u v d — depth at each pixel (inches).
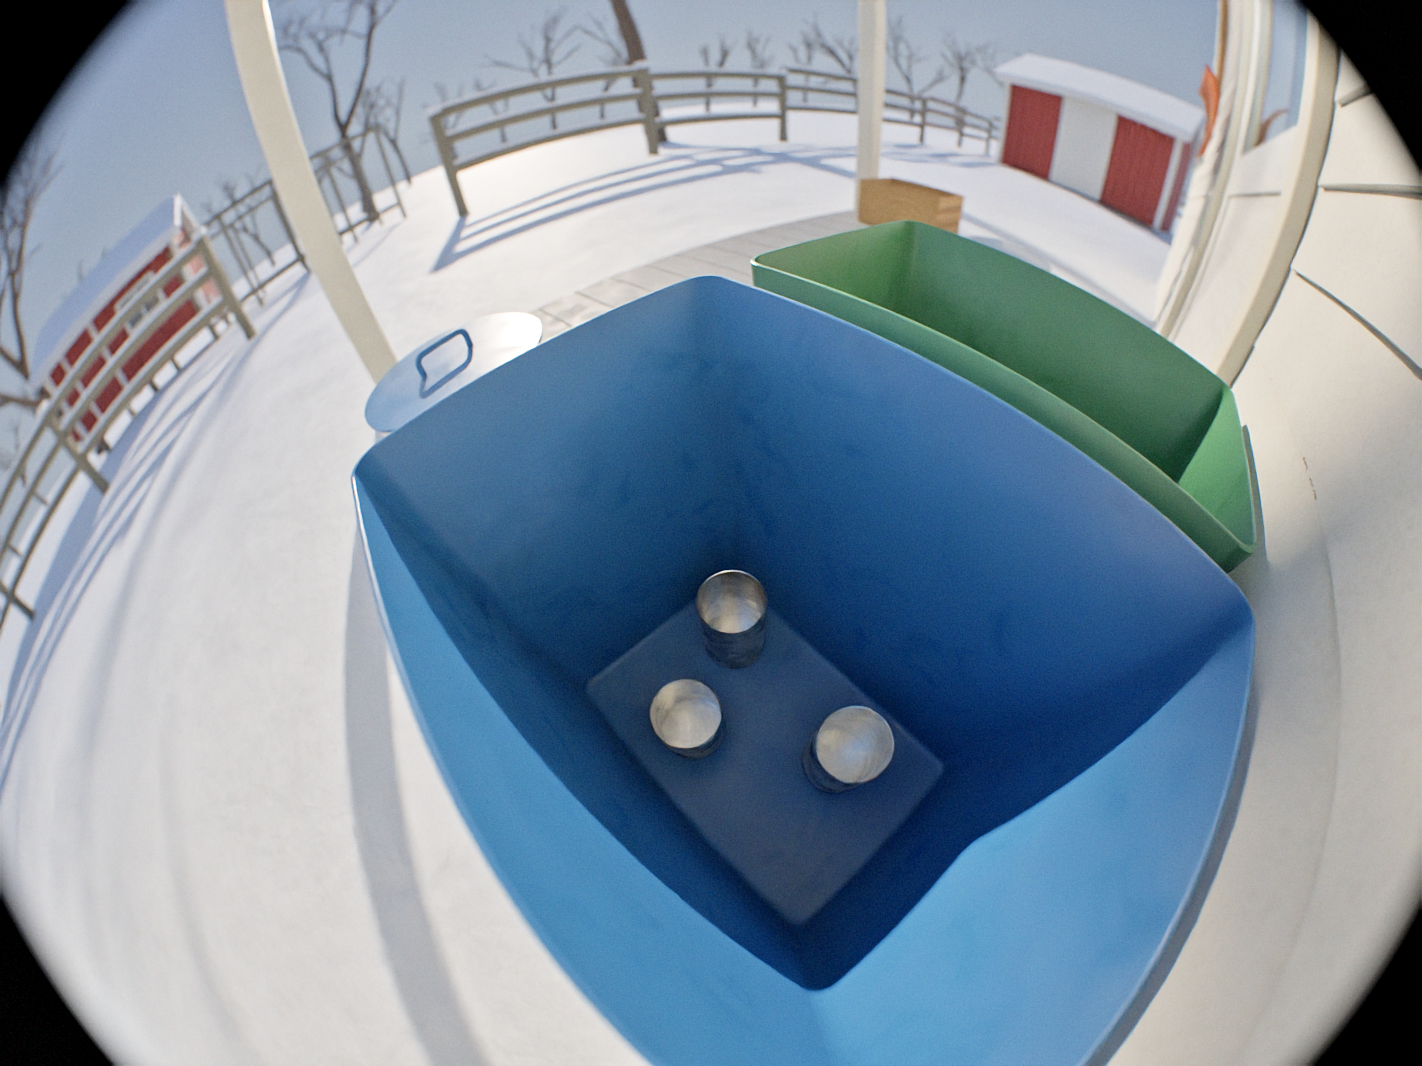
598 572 16.74
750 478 17.04
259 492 34.98
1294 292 4.85
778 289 12.27
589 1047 10.29
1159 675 6.48
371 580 6.07
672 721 19.33
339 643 23.00
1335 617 2.34
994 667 11.63
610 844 7.22
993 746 13.30
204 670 21.37
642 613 20.56
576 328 10.43
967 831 10.16
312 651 22.65
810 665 20.56
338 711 20.13
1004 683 11.57
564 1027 10.88
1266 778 2.57
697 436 16.12
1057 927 3.96
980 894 6.80
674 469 16.34
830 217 67.68
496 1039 9.99
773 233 60.84
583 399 11.92
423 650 6.25
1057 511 7.67
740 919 9.55
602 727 17.36
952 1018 3.80
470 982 11.80
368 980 10.63
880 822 15.87
